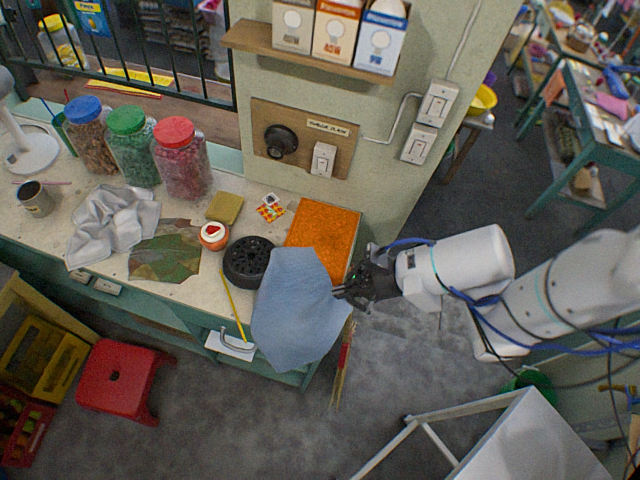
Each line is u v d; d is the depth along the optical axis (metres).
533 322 0.473
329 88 0.717
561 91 2.094
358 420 1.519
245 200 0.993
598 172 2.639
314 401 1.548
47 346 1.452
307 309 0.809
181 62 2.869
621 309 0.355
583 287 0.378
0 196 0.919
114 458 1.328
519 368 1.707
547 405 0.721
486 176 2.453
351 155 0.833
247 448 1.415
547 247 2.157
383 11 0.496
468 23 0.532
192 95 0.938
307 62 0.579
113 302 1.247
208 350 1.358
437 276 0.599
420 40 0.585
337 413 1.528
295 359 0.814
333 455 1.431
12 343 1.320
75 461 1.296
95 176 0.990
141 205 0.925
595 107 1.830
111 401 1.242
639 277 0.300
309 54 0.578
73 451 1.316
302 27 0.542
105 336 1.605
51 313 1.185
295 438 1.456
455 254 0.584
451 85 0.618
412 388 1.616
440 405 1.582
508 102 3.021
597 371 1.296
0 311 0.959
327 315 0.786
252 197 1.001
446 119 0.696
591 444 1.069
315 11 0.526
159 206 0.950
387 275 0.668
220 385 1.546
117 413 1.225
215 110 1.193
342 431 1.488
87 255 0.849
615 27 4.830
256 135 0.868
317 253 0.915
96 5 0.629
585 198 2.023
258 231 0.940
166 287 0.828
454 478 0.631
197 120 1.158
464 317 1.841
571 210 2.363
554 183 2.000
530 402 0.723
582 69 2.080
